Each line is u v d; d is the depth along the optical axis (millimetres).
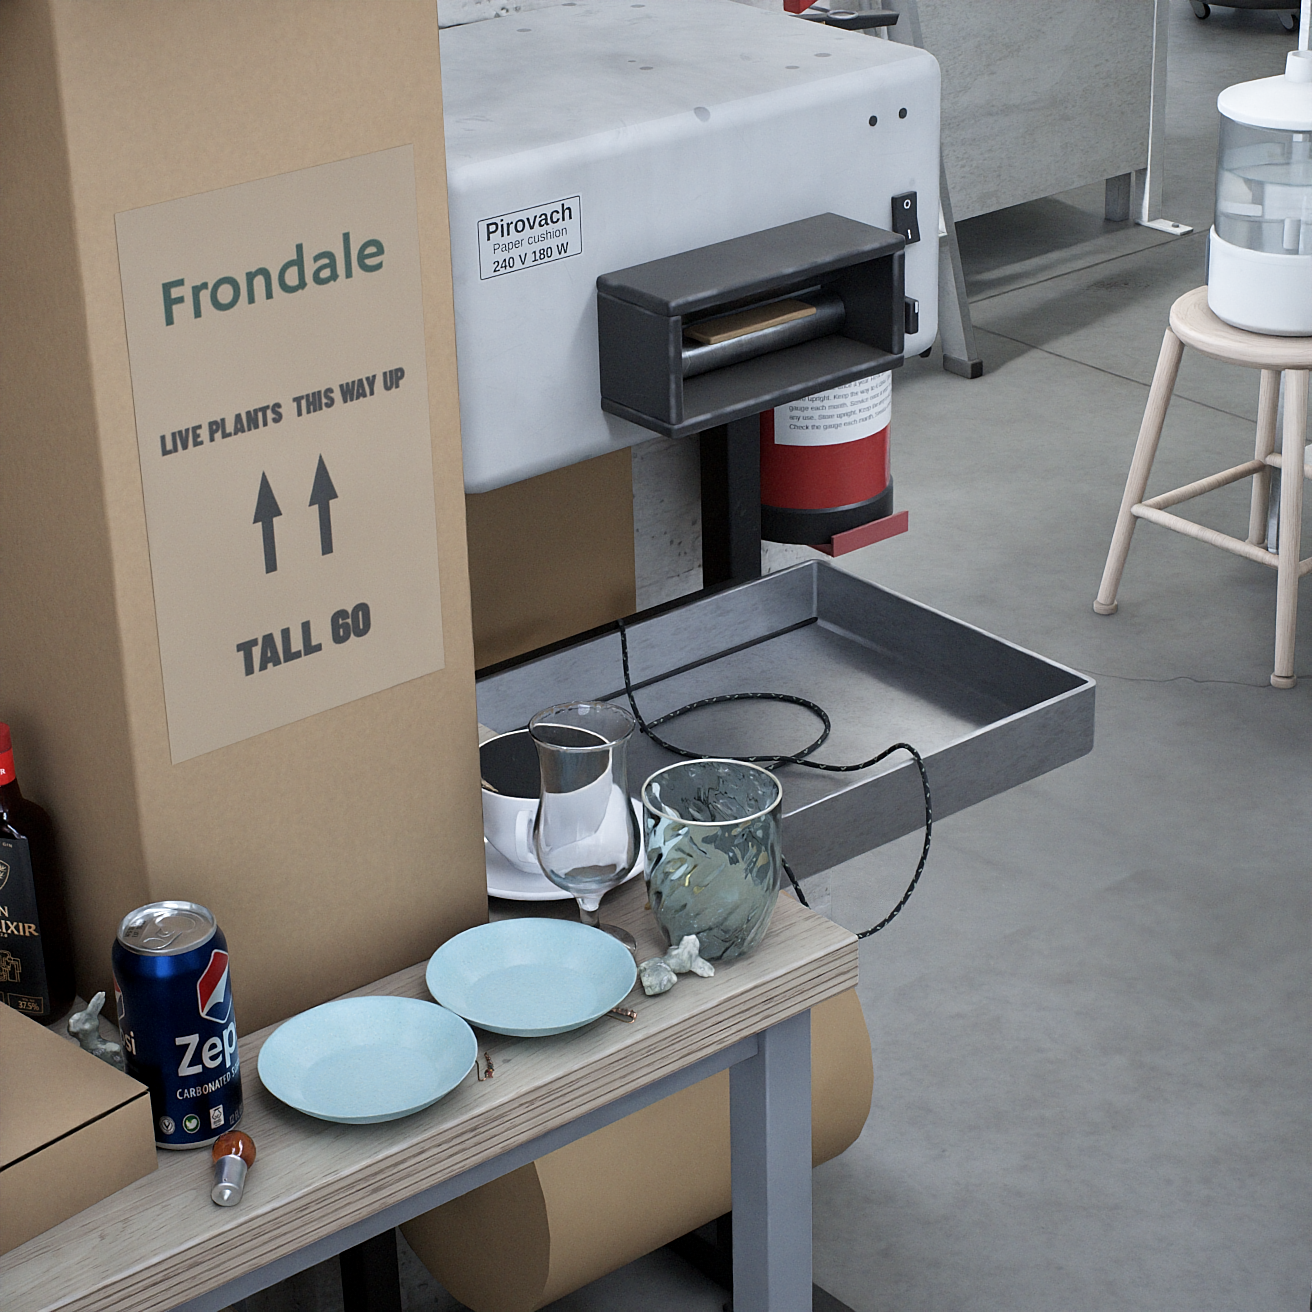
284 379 1554
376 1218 1622
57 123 1431
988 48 5526
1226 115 3958
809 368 2164
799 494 2632
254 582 1583
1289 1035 3298
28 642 1632
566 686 2349
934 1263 2946
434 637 1674
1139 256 5788
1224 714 4009
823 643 2464
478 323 2035
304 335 1553
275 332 1541
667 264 2106
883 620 2436
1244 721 3989
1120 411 5038
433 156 1570
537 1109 1635
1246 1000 3365
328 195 1535
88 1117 1521
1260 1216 3000
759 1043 1776
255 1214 1529
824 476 2625
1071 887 3605
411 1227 2586
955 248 5141
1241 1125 3145
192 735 1589
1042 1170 3082
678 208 2115
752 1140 1812
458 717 1704
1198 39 7310
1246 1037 3297
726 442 2528
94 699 1586
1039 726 2233
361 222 1554
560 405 2103
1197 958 3449
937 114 2251
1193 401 5071
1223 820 3745
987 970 3439
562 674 2343
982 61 5526
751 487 2559
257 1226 1531
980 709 2347
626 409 2105
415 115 1554
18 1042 1586
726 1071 2496
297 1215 1547
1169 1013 3345
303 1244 1556
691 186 2116
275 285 1532
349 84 1522
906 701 2363
